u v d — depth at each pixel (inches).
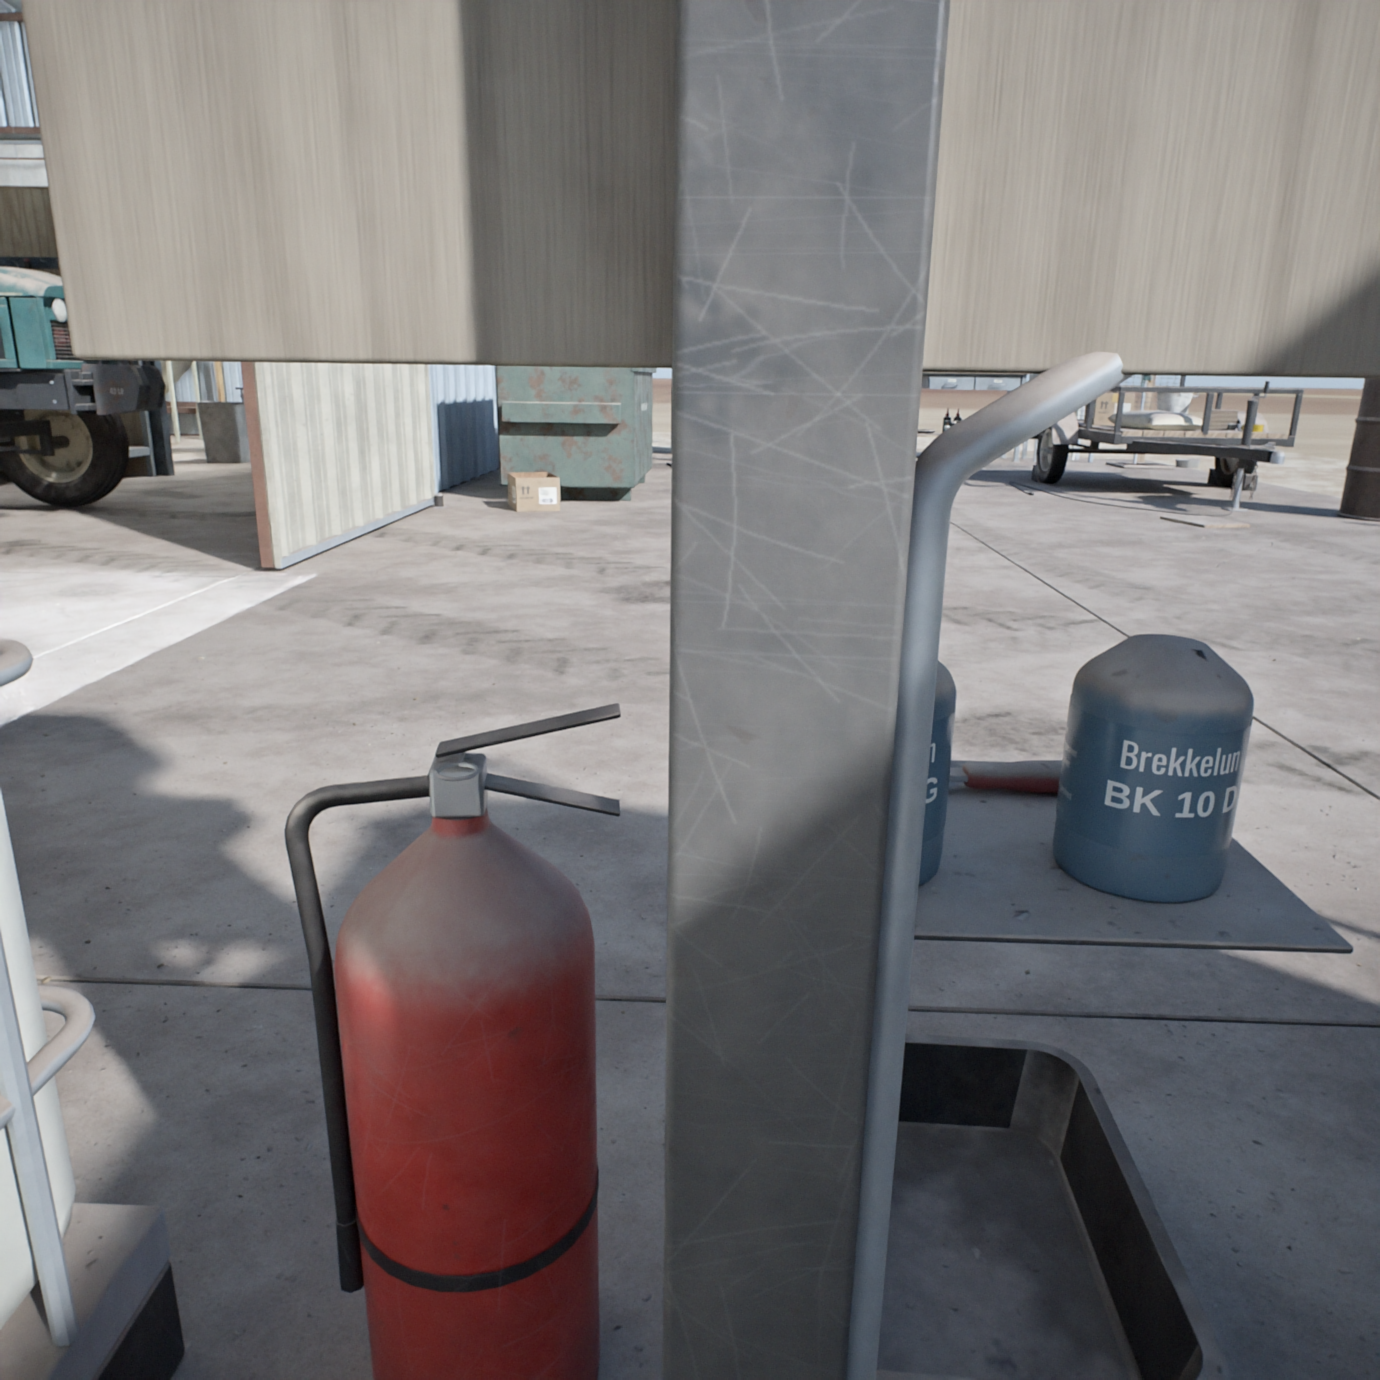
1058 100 16.62
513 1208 27.79
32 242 295.57
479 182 17.29
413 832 72.29
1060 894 22.65
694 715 16.09
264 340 18.15
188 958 56.38
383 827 73.01
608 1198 40.34
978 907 22.04
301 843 27.44
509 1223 27.86
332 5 16.63
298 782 80.80
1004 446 17.23
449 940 25.94
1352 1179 41.88
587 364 18.09
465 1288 28.03
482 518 231.14
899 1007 19.68
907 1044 43.73
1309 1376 33.51
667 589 156.61
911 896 19.07
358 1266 31.47
